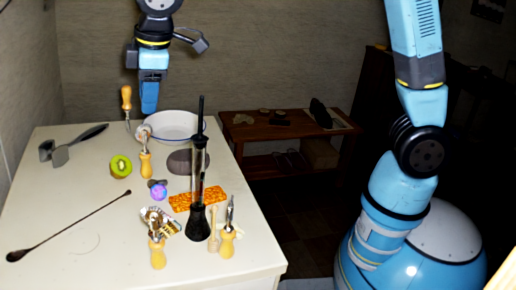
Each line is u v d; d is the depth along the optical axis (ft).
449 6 7.165
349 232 3.404
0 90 2.593
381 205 2.542
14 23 2.874
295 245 5.776
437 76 2.034
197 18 5.592
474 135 8.851
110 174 2.458
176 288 1.746
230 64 6.248
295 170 6.913
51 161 2.483
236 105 6.748
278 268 1.946
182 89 6.190
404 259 2.713
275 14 6.008
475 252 2.658
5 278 1.501
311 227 6.214
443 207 3.000
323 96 7.336
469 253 2.628
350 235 3.354
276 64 6.560
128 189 2.281
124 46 5.415
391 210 2.492
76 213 2.053
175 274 1.781
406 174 2.361
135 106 6.045
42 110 4.087
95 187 2.305
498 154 9.928
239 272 1.856
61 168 2.428
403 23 1.903
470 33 7.849
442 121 2.168
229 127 6.087
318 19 6.331
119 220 2.069
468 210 7.070
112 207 2.160
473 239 2.739
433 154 2.241
